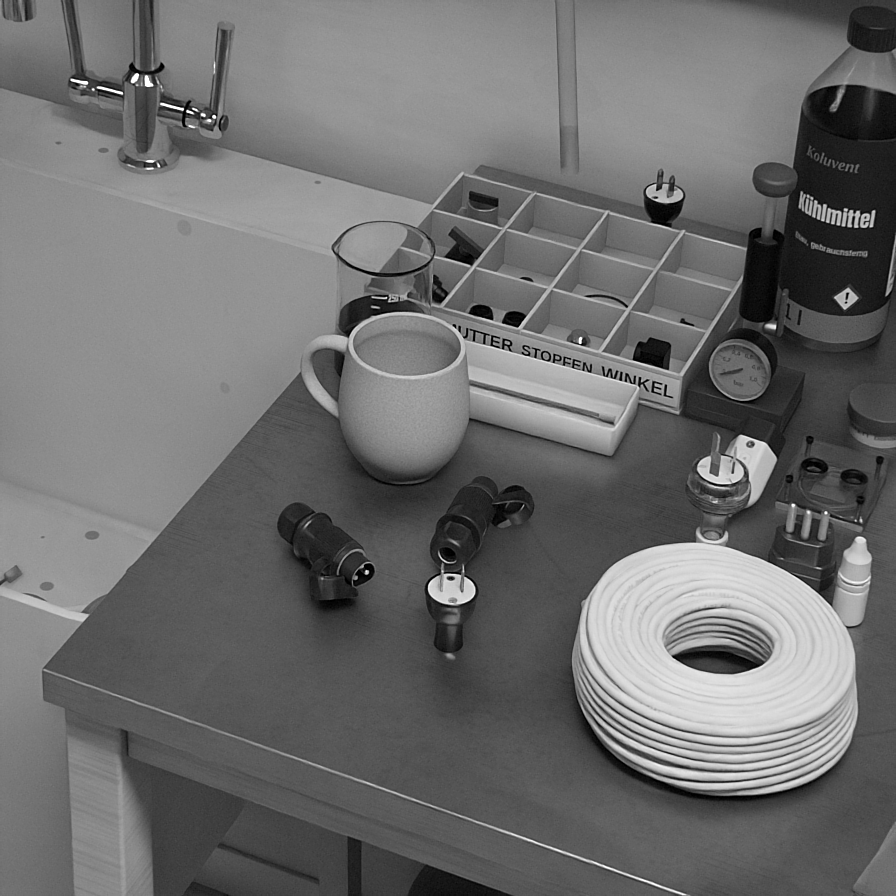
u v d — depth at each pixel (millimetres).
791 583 1486
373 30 2002
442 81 1999
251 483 1637
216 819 1877
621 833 1386
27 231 2075
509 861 1392
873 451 1705
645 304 1815
